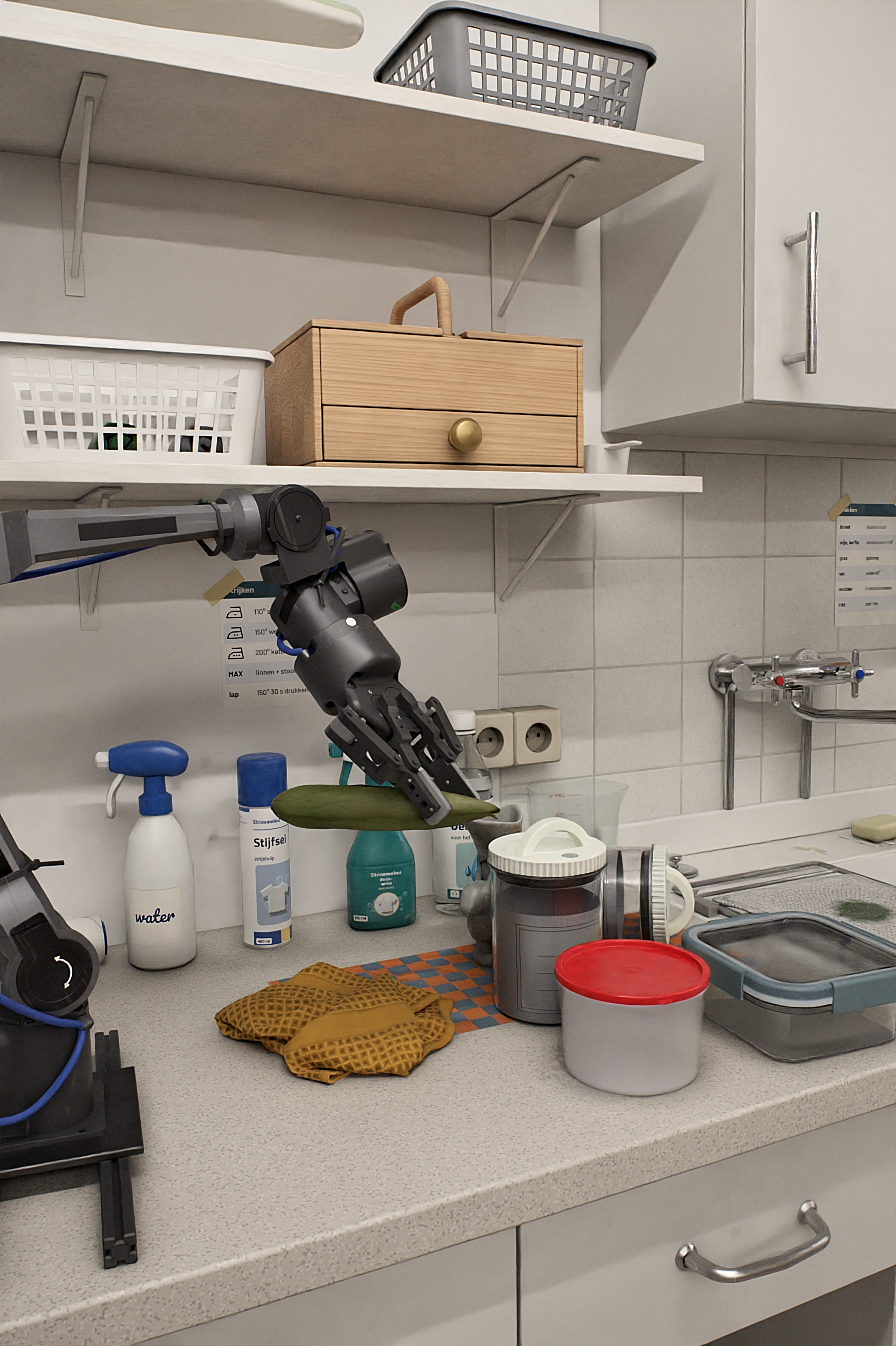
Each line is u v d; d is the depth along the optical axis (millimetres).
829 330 1188
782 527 1570
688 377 1247
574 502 1204
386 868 1228
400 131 1055
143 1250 659
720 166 1174
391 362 1041
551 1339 788
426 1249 706
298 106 992
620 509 1446
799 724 1618
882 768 1703
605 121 1368
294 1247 665
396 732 796
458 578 1350
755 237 1134
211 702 1229
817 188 1164
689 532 1499
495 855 981
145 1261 648
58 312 1122
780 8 1122
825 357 1189
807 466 1581
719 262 1186
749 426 1378
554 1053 919
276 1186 726
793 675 1462
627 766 1488
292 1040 887
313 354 1010
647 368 1319
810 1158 888
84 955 736
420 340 1050
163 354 953
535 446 1111
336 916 1287
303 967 1125
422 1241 704
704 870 1452
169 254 1165
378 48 1246
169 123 1025
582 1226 791
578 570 1426
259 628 1244
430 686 1347
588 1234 794
